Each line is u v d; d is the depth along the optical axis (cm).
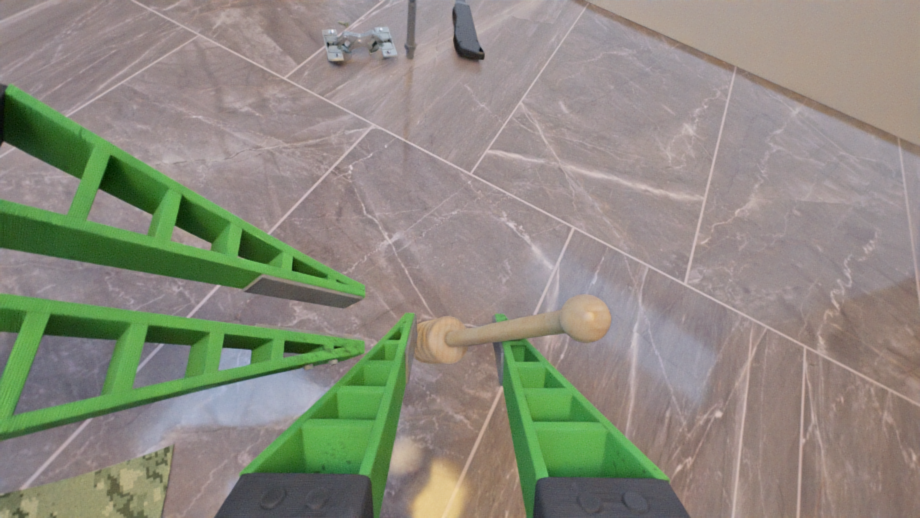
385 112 50.7
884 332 45.1
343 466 9.8
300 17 57.5
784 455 36.7
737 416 37.9
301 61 53.1
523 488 9.4
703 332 41.8
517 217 45.6
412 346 14.8
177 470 29.8
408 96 52.7
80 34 49.8
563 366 37.9
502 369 13.4
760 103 63.3
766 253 48.3
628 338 40.2
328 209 42.6
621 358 39.1
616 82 60.6
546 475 8.0
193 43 51.9
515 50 61.0
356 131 48.5
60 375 31.7
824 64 61.6
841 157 59.5
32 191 38.8
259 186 42.8
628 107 58.1
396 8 61.9
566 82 58.9
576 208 47.5
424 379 35.5
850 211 54.0
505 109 54.2
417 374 35.6
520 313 39.9
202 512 28.8
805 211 52.8
